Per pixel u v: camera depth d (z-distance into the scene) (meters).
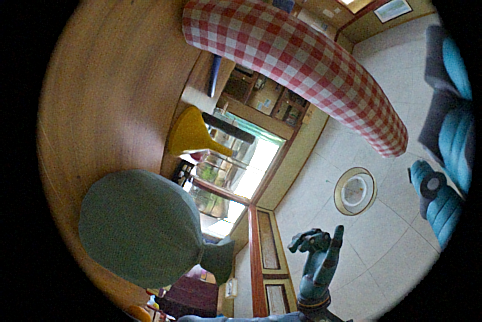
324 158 2.186
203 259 0.078
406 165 0.703
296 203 2.317
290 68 0.082
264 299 0.750
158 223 0.055
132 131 0.078
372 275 0.361
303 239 0.151
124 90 0.055
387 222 0.638
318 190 1.944
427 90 0.497
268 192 2.825
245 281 1.957
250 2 0.059
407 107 0.821
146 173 0.090
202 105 0.237
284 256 1.642
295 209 2.241
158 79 0.087
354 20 1.507
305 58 0.071
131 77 0.056
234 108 2.412
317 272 0.109
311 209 1.854
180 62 0.105
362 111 0.084
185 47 0.098
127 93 0.059
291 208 2.373
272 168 2.696
